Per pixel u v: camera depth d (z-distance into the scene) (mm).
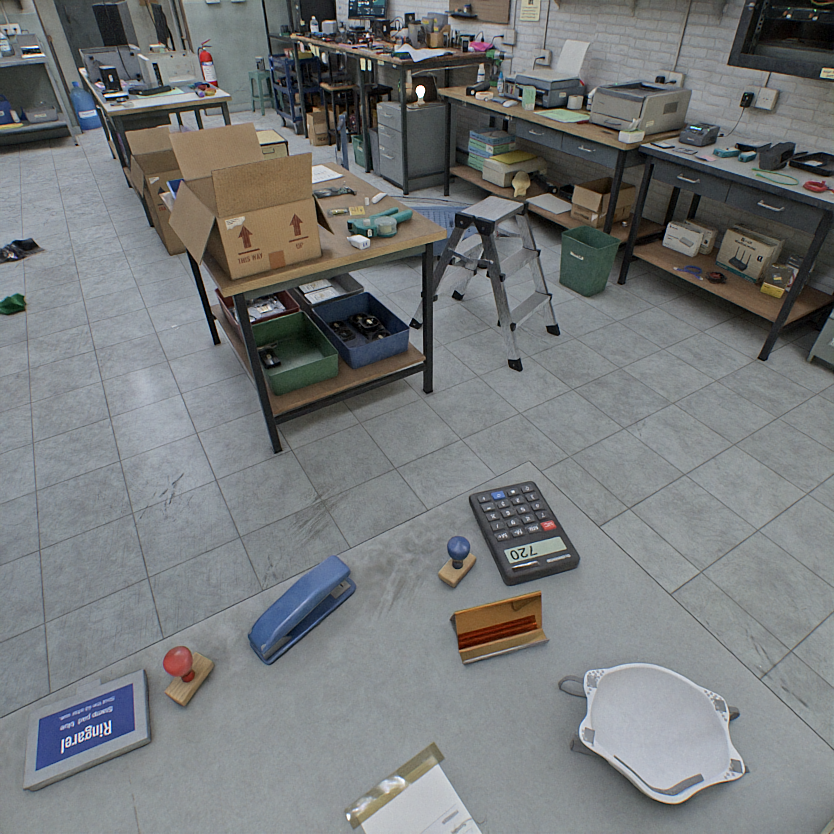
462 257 2374
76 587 1649
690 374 2463
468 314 2882
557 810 479
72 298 3072
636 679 537
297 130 5798
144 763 508
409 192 4362
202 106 3626
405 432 2182
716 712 494
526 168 3837
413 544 702
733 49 2286
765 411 2261
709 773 475
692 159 2472
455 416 2254
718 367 2503
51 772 488
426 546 699
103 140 5824
